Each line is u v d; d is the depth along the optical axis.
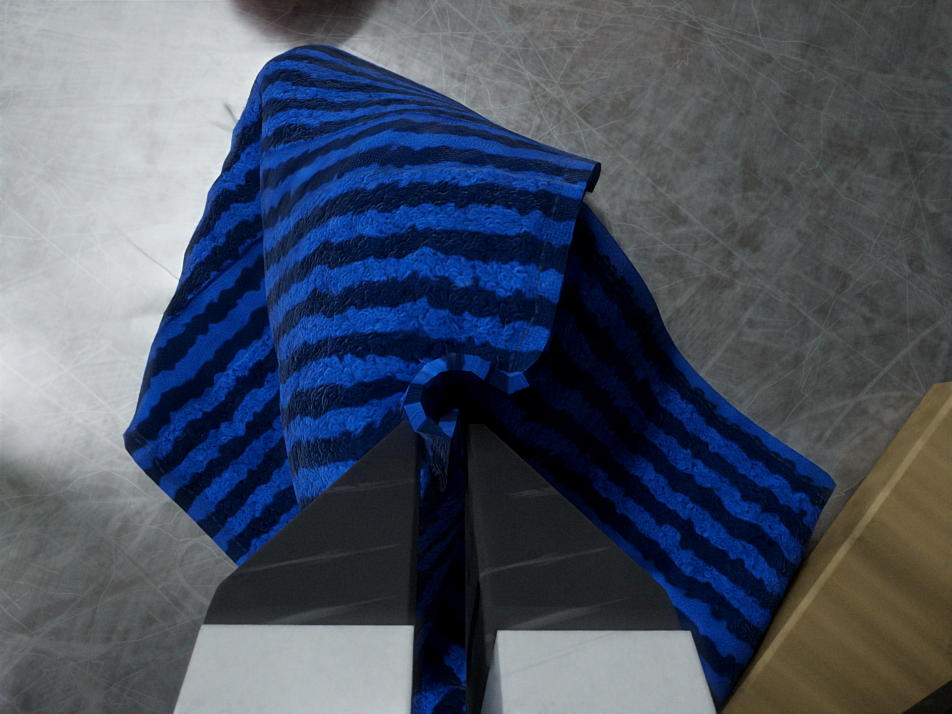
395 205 0.144
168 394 0.199
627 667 0.069
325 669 0.065
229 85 0.226
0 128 0.223
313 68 0.197
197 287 0.203
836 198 0.224
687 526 0.201
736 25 0.231
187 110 0.225
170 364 0.200
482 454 0.122
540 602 0.085
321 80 0.193
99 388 0.213
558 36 0.230
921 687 0.191
